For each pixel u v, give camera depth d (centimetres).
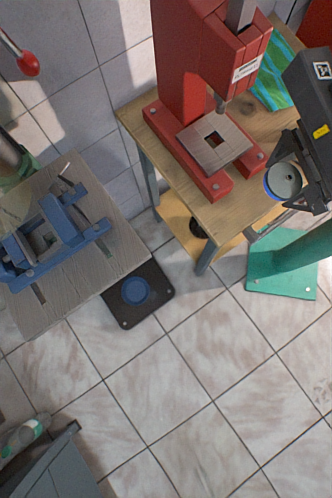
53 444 110.1
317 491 125.9
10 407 138.8
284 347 138.8
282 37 80.9
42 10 48.3
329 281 144.1
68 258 51.8
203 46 43.4
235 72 42.2
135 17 58.0
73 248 50.4
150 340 142.6
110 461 131.6
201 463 129.6
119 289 143.5
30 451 134.2
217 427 132.7
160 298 141.5
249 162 68.4
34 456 133.7
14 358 143.9
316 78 21.5
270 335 140.3
